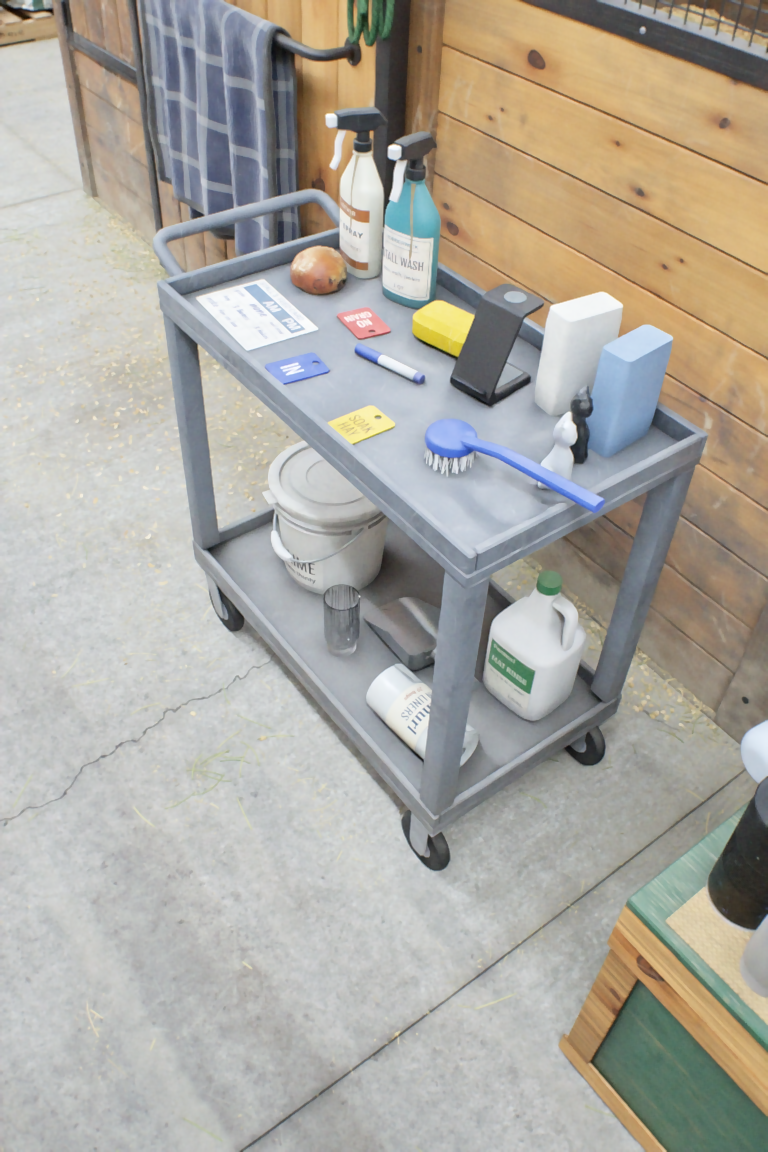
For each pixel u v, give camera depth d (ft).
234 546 7.005
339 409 4.825
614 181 5.648
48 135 14.025
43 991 5.304
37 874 5.805
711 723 6.791
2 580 7.545
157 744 6.512
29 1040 5.112
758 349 5.319
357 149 5.336
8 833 5.992
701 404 5.817
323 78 7.075
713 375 5.653
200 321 5.178
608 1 5.167
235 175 7.833
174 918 5.644
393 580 6.815
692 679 6.903
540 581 5.482
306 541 6.333
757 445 5.599
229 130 7.580
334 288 5.608
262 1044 5.153
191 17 7.508
